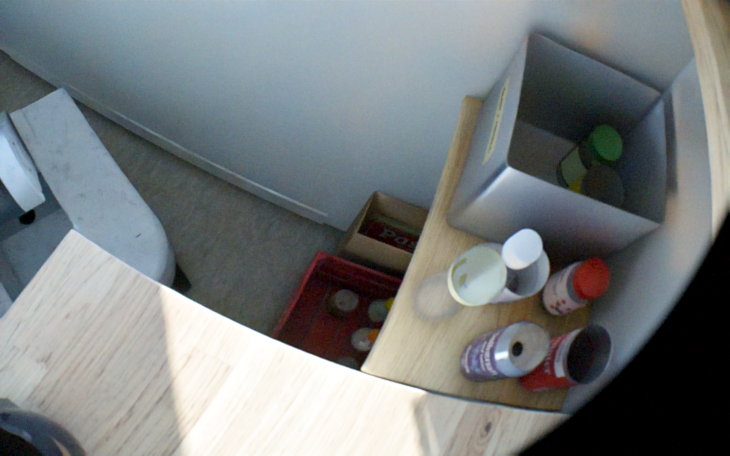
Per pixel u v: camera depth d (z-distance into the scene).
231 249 1.181
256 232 1.217
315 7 0.737
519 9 0.550
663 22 0.427
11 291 0.771
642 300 0.304
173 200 1.284
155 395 0.270
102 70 1.273
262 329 1.013
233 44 0.900
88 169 0.952
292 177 1.136
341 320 1.016
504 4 0.559
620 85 0.481
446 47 0.653
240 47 0.895
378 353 0.409
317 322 1.016
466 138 0.612
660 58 0.454
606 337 0.290
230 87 1.001
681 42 0.421
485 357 0.330
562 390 0.318
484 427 0.223
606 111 0.516
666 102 0.457
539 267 0.416
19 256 0.932
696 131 0.355
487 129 0.538
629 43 0.475
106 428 0.243
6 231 0.975
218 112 1.097
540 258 0.419
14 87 1.540
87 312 0.318
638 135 0.471
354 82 0.801
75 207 0.887
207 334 0.312
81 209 0.885
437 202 0.545
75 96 1.502
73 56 1.318
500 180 0.417
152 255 0.824
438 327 0.423
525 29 0.562
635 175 0.433
